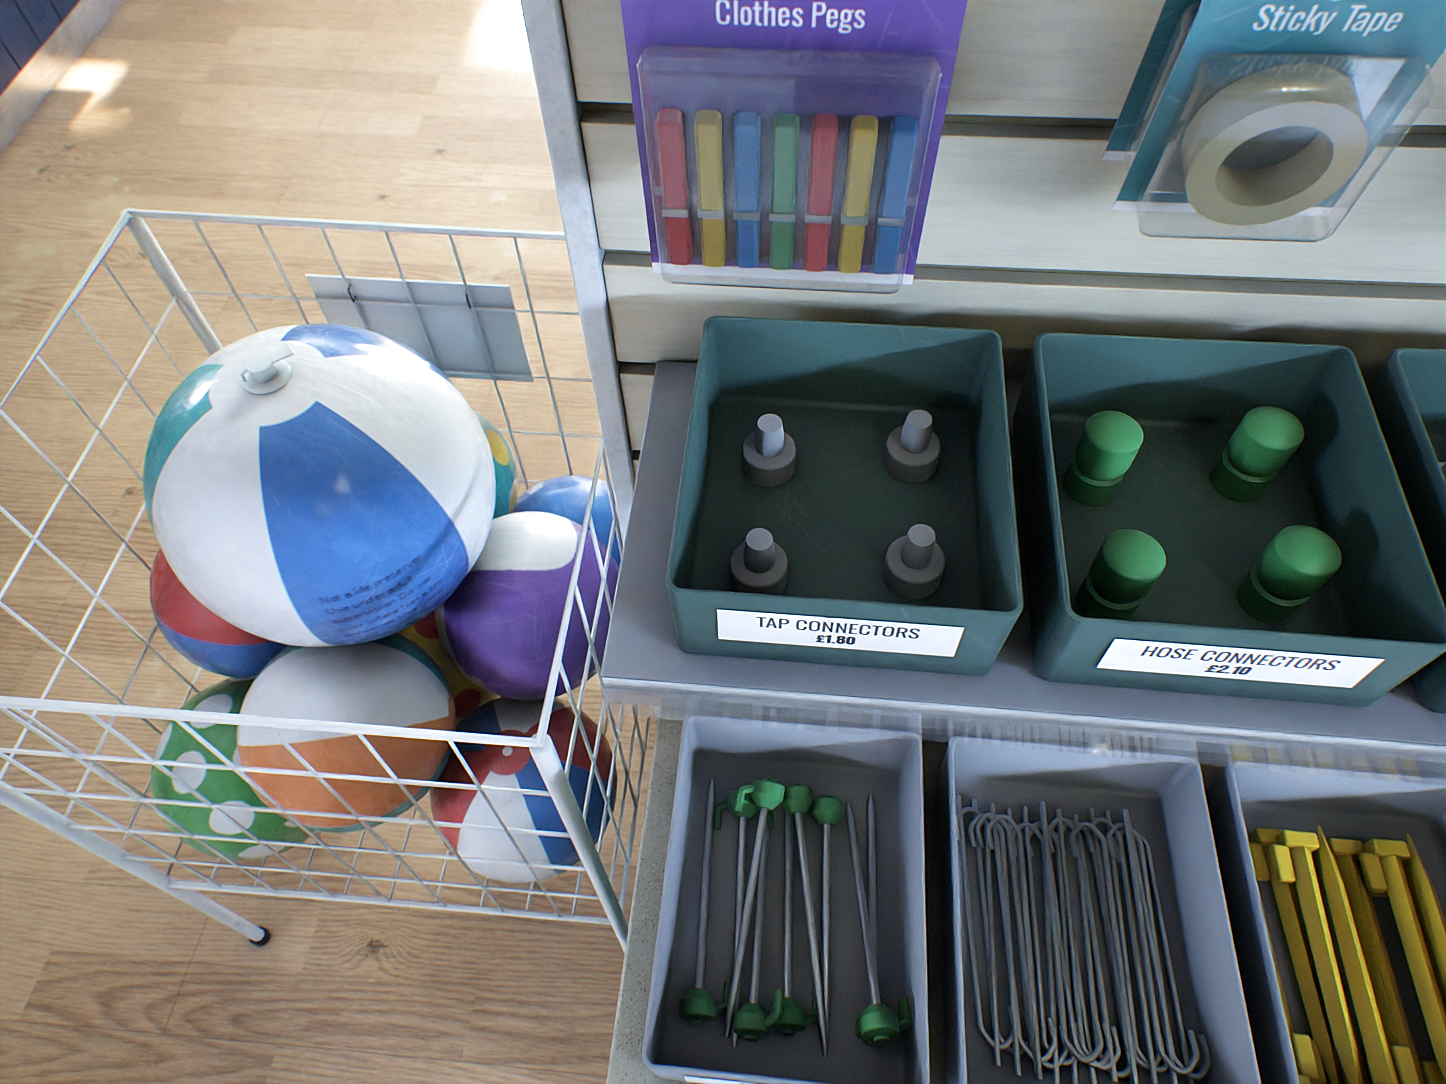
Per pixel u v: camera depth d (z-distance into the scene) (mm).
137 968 1482
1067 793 795
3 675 1757
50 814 1039
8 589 1856
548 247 2359
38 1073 1410
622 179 583
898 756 784
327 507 852
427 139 2604
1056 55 499
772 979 723
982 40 496
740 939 723
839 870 765
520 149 2572
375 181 2510
